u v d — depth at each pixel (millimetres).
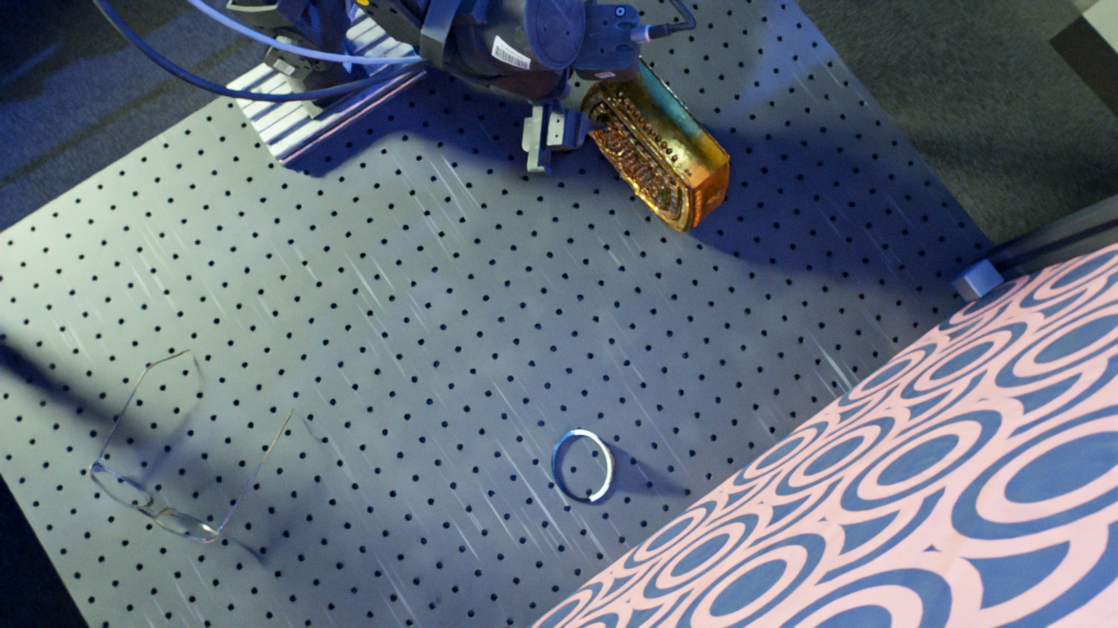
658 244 744
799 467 581
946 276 741
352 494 705
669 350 728
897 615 288
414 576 693
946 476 380
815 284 739
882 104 1583
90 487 705
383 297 735
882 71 1594
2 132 1564
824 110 768
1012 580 260
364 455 710
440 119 764
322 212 748
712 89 771
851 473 484
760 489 597
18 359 731
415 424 715
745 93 770
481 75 557
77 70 1586
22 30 1600
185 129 761
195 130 761
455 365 724
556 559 696
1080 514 270
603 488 702
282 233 744
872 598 313
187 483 706
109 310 731
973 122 1577
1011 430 380
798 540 434
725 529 556
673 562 565
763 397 721
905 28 1610
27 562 1427
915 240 746
